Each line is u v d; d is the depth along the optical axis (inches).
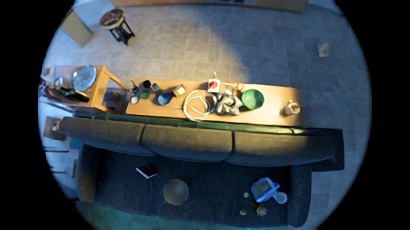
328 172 61.79
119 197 47.71
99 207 59.54
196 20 89.70
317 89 74.10
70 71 50.03
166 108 47.77
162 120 39.42
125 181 49.27
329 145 32.15
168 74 78.95
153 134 34.16
